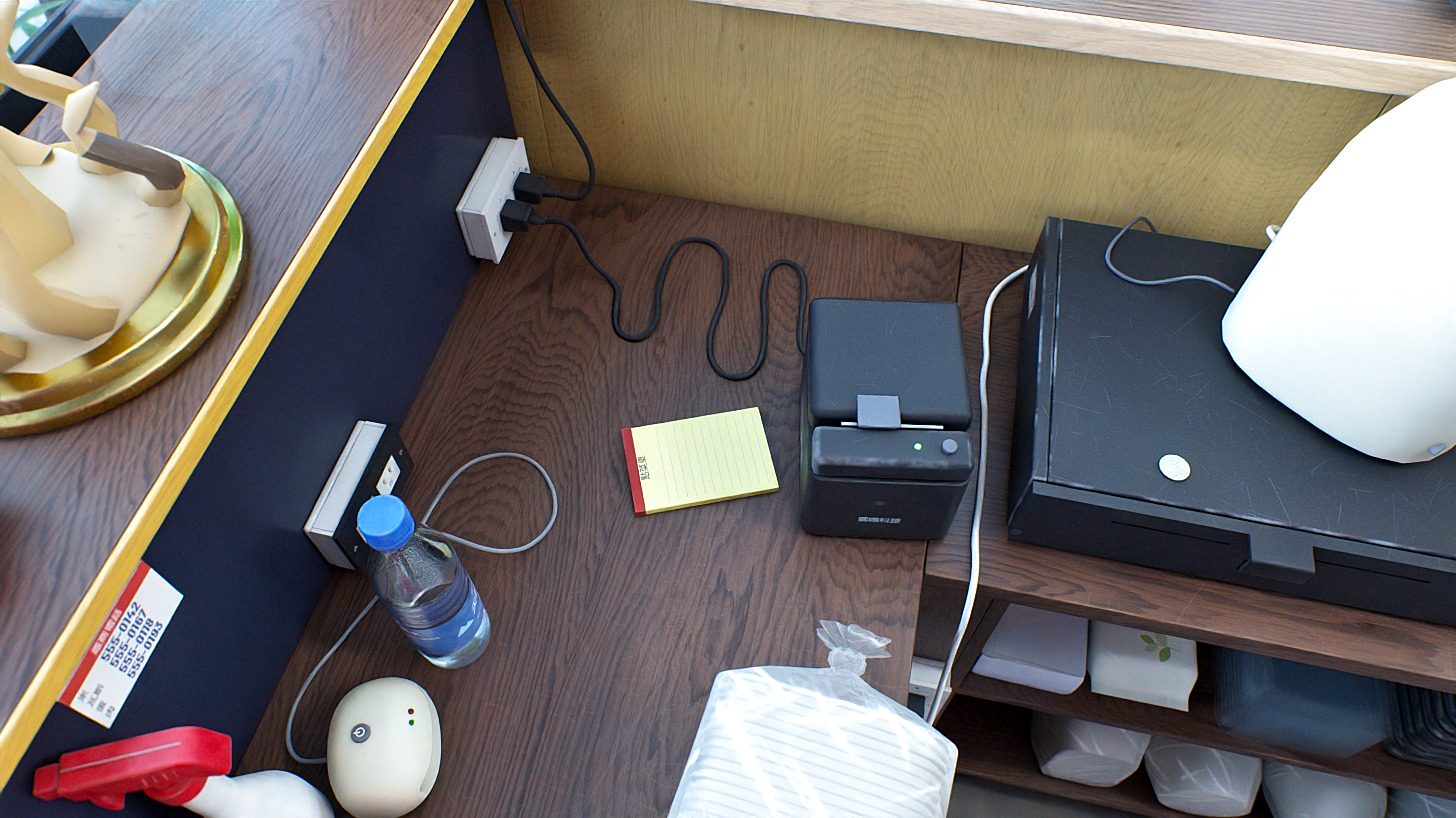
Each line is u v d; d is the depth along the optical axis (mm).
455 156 1014
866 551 928
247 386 736
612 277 1117
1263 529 831
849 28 957
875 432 835
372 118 797
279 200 746
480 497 962
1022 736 1520
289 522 828
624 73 1063
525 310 1091
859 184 1117
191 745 595
